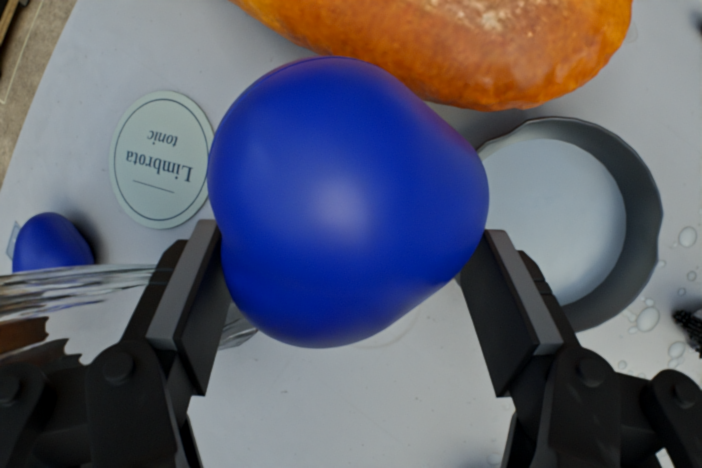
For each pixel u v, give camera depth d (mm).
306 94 59
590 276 182
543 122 161
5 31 1204
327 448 228
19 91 1290
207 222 89
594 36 122
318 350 226
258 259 65
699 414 55
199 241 84
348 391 222
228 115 65
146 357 59
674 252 174
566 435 53
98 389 54
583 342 188
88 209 267
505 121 192
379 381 217
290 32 147
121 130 252
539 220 187
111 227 261
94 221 266
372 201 60
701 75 164
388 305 72
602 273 180
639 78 173
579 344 73
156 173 246
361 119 59
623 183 170
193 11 235
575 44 123
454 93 137
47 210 279
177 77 240
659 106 172
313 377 228
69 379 59
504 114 192
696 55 164
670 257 175
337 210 58
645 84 173
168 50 241
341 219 59
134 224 256
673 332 175
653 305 178
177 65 240
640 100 174
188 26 236
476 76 130
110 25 253
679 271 174
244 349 239
